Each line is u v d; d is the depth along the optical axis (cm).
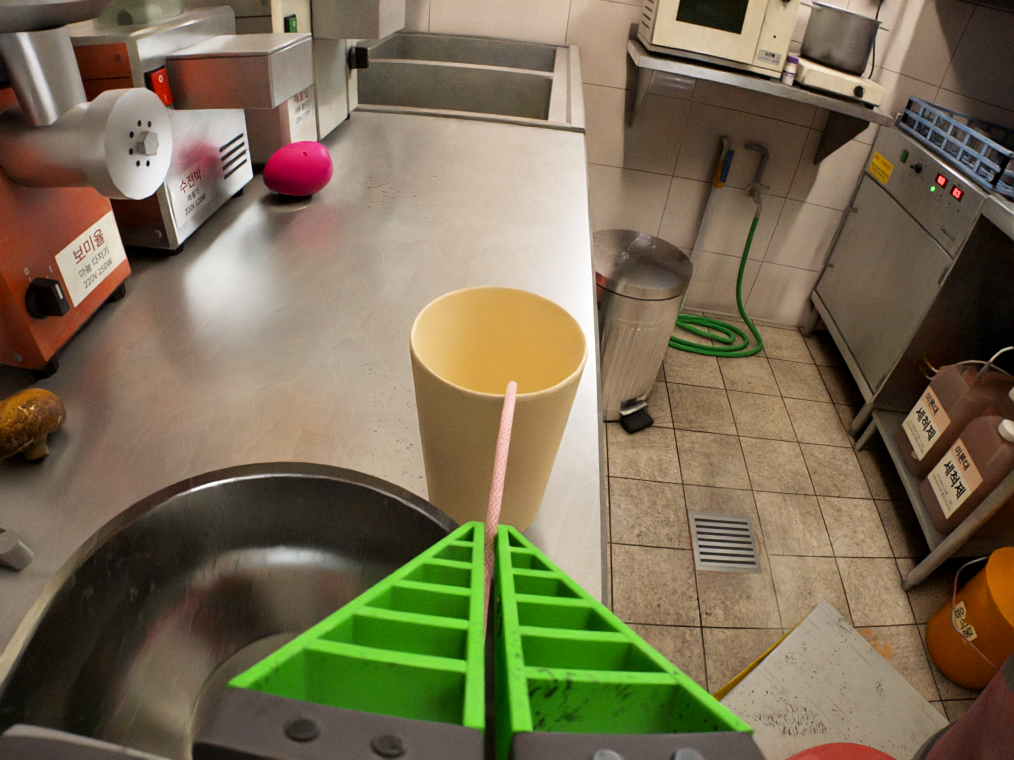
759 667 42.6
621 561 123.1
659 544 127.3
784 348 192.1
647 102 156.1
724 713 7.5
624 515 132.9
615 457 146.7
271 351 38.8
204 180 48.2
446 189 62.1
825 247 180.7
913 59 134.1
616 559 123.4
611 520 131.5
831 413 167.9
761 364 183.5
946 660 100.2
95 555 15.9
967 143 113.5
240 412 34.2
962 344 130.2
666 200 176.6
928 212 125.7
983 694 18.6
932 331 128.8
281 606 21.3
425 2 141.3
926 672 102.1
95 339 37.8
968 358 133.0
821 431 161.1
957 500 109.3
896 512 138.4
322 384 36.9
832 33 117.2
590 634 10.0
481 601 10.9
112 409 32.8
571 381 21.6
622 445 150.1
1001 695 15.4
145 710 16.5
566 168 70.6
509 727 7.2
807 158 160.9
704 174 169.2
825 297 181.9
